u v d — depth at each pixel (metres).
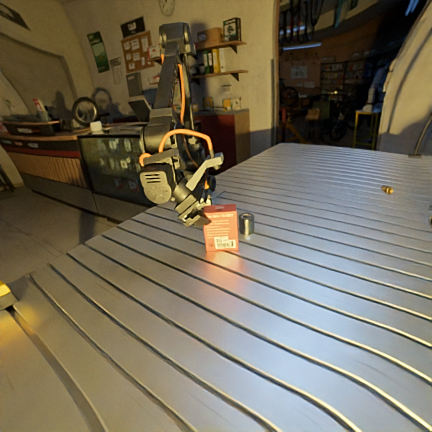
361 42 8.297
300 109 10.007
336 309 0.445
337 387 0.319
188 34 0.652
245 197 0.944
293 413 0.297
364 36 8.222
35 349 0.409
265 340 0.414
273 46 2.773
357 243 0.622
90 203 2.530
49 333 0.434
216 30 2.792
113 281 0.563
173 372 0.363
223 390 0.333
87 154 2.292
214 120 3.190
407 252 0.567
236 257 0.609
